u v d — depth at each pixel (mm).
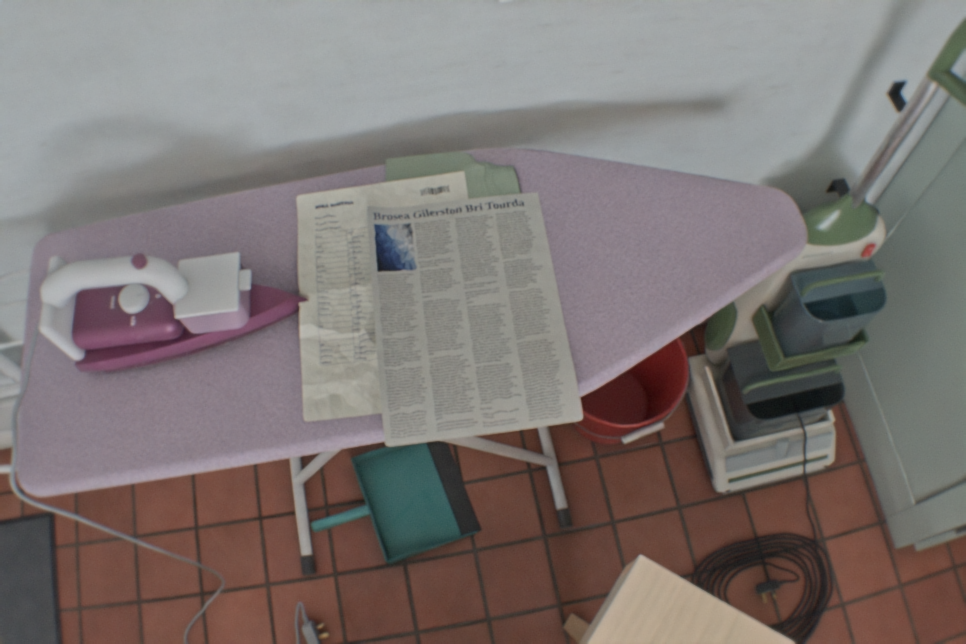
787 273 1248
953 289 1238
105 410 812
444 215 908
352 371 826
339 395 814
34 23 711
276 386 821
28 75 771
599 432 1566
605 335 837
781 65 1013
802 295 1210
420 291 863
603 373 820
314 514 1629
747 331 1471
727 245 884
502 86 965
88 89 815
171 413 809
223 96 880
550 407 800
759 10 907
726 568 1546
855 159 1276
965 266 1193
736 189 920
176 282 763
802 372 1447
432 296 860
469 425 796
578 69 960
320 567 1577
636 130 1101
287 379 824
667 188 922
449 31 862
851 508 1594
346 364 829
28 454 790
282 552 1592
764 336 1356
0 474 1674
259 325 840
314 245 896
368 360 831
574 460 1669
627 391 1725
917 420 1416
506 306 853
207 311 774
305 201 920
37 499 1647
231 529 1616
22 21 704
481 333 839
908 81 1087
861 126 1184
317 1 782
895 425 1502
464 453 1683
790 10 913
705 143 1160
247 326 832
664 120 1089
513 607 1533
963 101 806
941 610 1480
